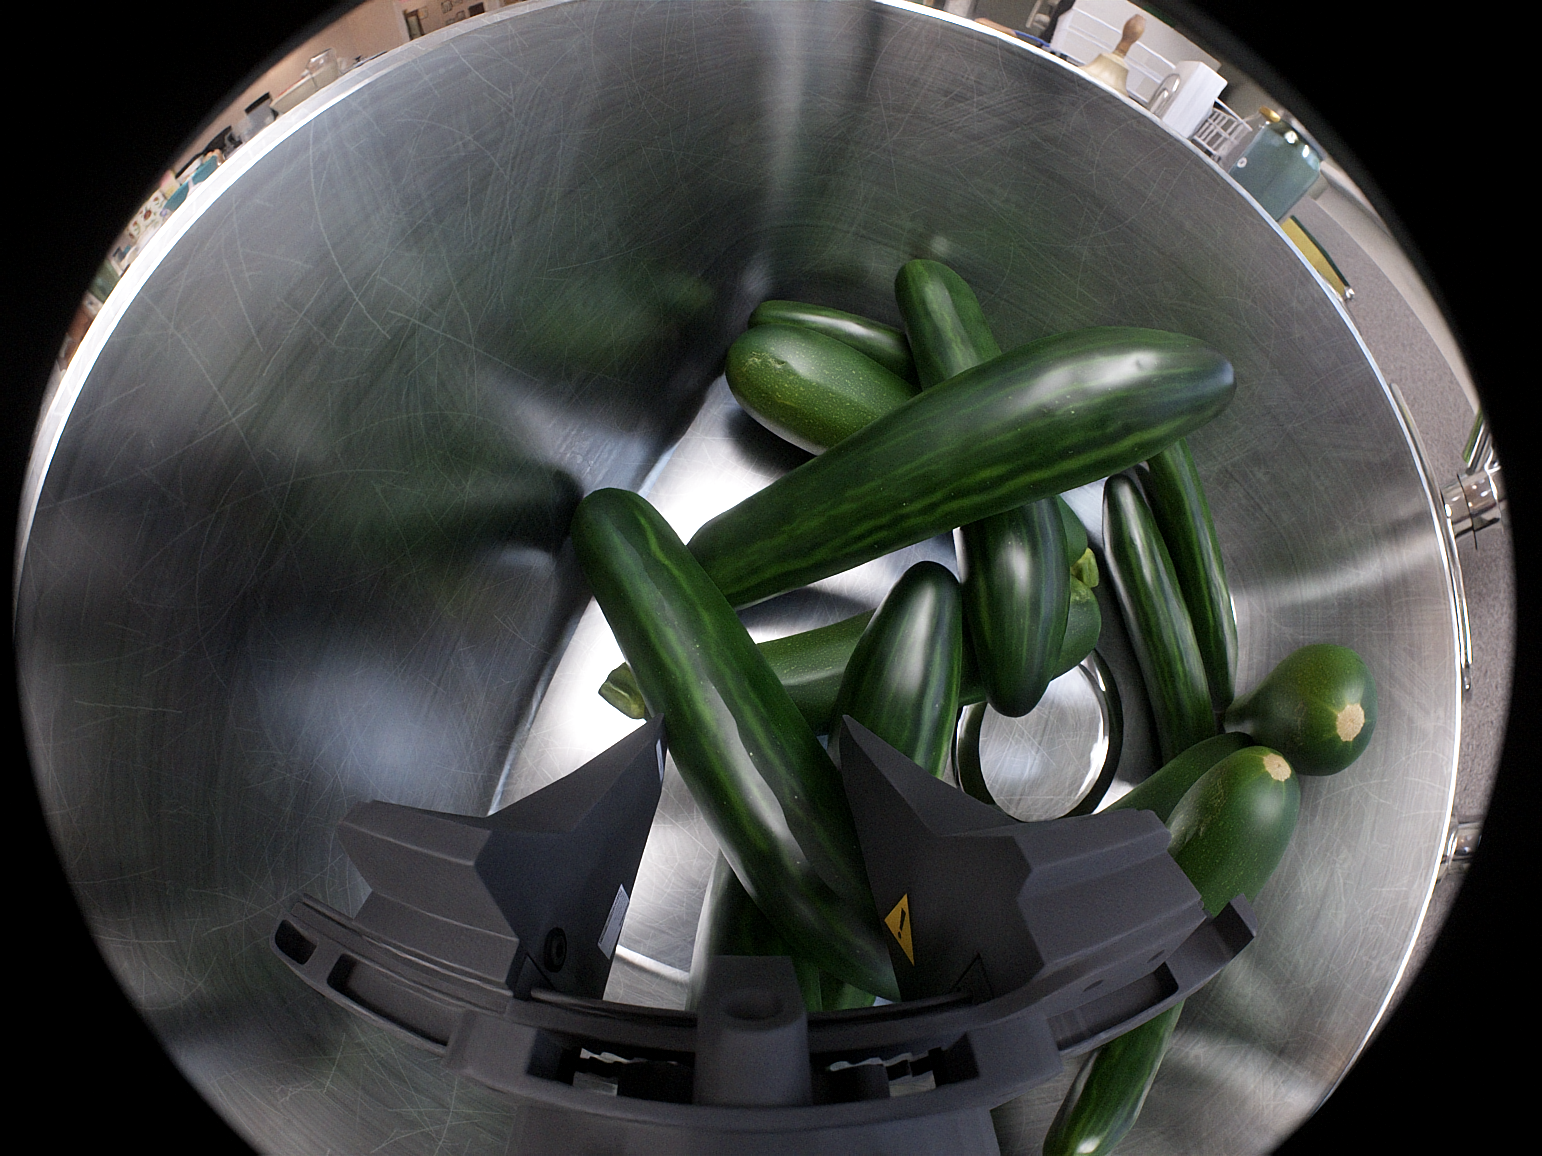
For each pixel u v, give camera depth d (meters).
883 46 0.071
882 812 0.089
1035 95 0.068
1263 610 0.194
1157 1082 0.080
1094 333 0.074
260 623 0.050
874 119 0.107
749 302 0.205
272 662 0.055
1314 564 0.147
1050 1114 0.083
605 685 0.161
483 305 0.074
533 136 0.052
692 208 0.120
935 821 0.071
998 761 0.194
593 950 0.069
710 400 0.215
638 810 0.096
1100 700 0.203
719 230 0.144
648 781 0.102
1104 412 0.074
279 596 0.054
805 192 0.149
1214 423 0.151
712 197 0.125
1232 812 0.078
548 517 0.144
